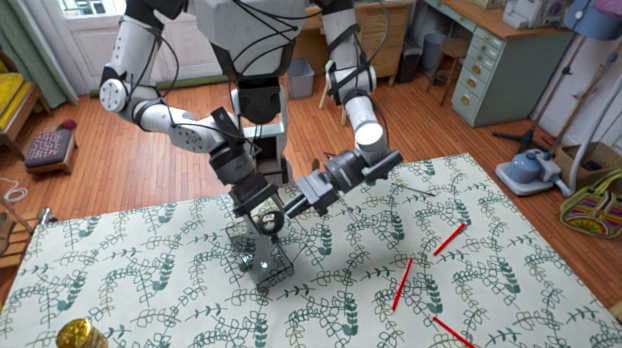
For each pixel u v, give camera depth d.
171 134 0.756
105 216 1.029
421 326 0.801
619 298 1.689
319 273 0.898
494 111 2.633
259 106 1.085
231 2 0.774
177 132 0.745
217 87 3.124
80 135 2.595
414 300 0.846
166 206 1.059
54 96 2.784
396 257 0.934
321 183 0.785
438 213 1.048
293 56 3.155
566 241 1.933
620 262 1.836
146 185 2.221
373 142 0.748
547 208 2.107
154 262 0.917
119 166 2.350
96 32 2.732
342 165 0.770
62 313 0.816
